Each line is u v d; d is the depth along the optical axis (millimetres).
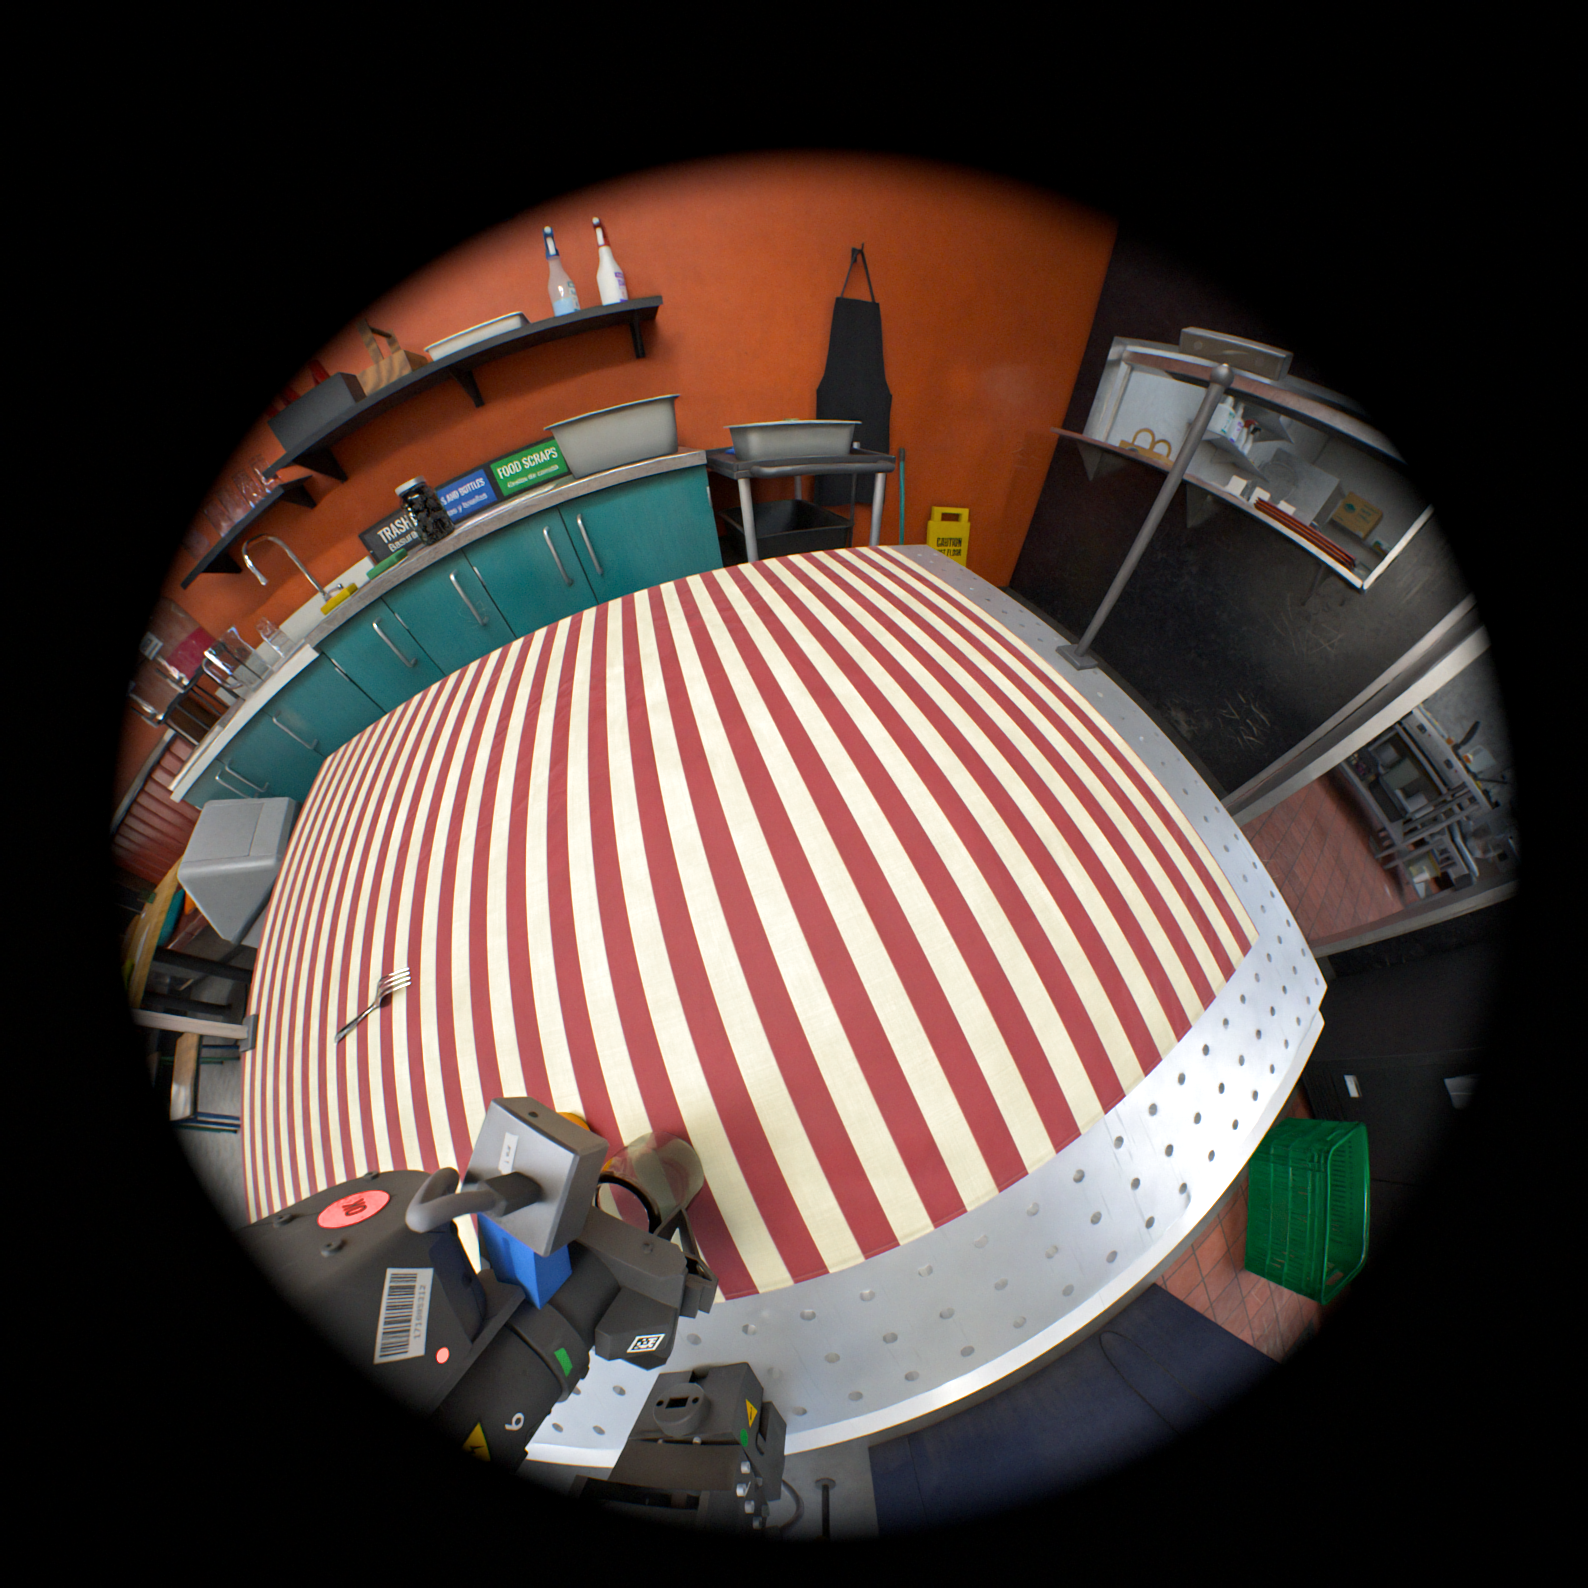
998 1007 261
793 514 1077
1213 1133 181
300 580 424
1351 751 356
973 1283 154
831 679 442
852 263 350
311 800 392
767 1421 84
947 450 1070
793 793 358
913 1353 125
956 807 350
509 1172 68
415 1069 213
